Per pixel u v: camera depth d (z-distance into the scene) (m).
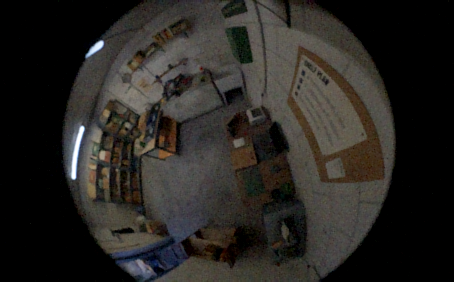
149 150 1.515
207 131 2.263
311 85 0.278
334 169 0.253
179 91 1.656
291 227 0.477
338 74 0.110
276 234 0.565
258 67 0.795
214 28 0.875
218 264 0.649
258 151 1.050
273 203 0.921
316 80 0.232
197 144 2.224
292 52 0.271
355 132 0.121
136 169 2.488
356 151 0.122
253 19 0.276
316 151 0.398
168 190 2.046
